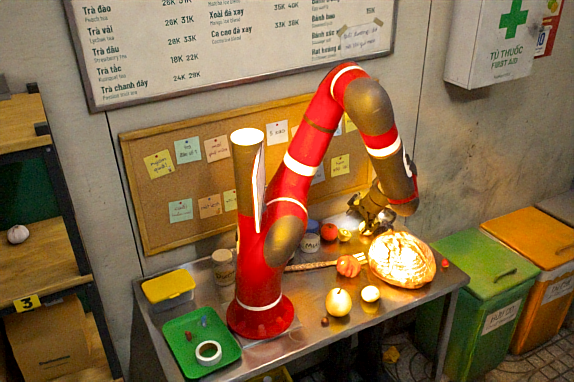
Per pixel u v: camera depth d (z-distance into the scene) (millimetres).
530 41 1763
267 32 1432
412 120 1866
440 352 1827
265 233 1315
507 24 1675
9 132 995
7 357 1428
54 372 1345
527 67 1819
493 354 2175
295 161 1408
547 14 1928
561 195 2438
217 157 1541
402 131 1869
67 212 1069
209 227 1654
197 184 1557
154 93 1365
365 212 1701
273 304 1433
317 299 1580
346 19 1530
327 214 1890
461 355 2096
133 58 1297
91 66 1260
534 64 2032
